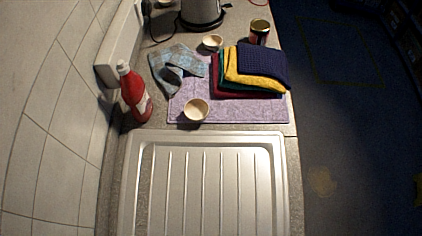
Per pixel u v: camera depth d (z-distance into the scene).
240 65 0.666
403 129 1.567
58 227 0.314
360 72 1.877
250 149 0.612
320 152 1.522
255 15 0.875
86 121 0.462
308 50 1.996
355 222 1.246
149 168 0.587
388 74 1.874
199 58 0.758
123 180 0.566
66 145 0.379
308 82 1.818
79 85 0.429
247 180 0.571
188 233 0.508
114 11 0.568
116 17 0.562
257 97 0.674
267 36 0.744
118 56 0.530
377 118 1.634
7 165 0.220
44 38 0.304
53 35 0.329
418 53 1.663
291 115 0.653
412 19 1.615
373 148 1.506
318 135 1.587
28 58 0.270
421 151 1.443
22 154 0.252
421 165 1.378
